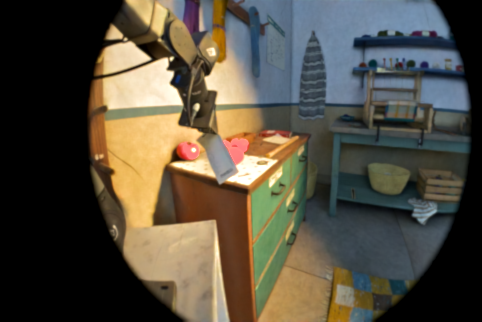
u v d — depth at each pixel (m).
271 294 0.891
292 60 2.215
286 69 2.081
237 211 0.592
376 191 1.610
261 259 0.692
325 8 1.975
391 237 1.278
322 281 0.966
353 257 1.128
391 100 1.282
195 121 0.383
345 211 1.666
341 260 1.111
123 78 0.532
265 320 0.747
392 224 1.430
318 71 2.038
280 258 0.930
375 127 1.336
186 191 0.692
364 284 0.911
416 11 1.597
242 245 0.605
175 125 0.755
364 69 1.709
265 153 0.887
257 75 1.224
